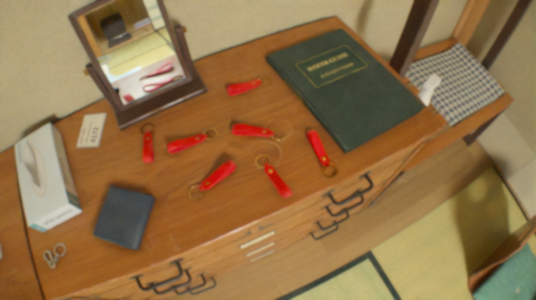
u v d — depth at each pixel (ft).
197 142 2.030
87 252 1.689
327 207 2.566
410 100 2.108
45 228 1.726
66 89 2.053
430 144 3.178
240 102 2.200
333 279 3.816
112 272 1.633
